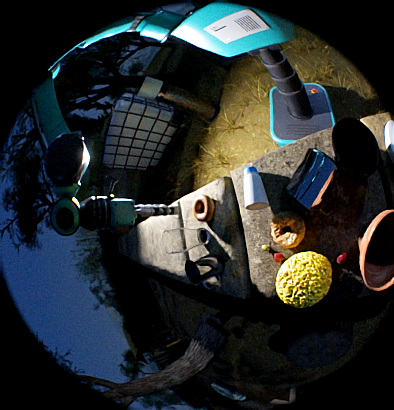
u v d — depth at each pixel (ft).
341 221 0.616
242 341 3.703
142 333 9.769
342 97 1.027
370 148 0.270
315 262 0.603
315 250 0.778
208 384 5.681
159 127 5.313
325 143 0.647
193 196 1.886
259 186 1.013
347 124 0.351
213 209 1.530
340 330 0.635
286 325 2.566
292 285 0.630
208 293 5.214
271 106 2.203
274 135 2.321
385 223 0.236
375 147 0.209
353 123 0.301
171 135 6.052
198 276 1.504
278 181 1.017
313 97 1.371
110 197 0.722
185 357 3.133
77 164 0.434
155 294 10.794
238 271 1.350
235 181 1.358
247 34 0.347
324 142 0.651
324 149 0.666
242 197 1.306
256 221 1.199
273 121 2.264
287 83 1.044
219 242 1.552
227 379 3.921
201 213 1.662
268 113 2.973
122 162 6.054
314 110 1.483
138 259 4.642
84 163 0.511
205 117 4.484
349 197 0.555
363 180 0.435
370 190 0.390
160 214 1.001
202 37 0.501
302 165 0.657
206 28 0.338
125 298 10.277
